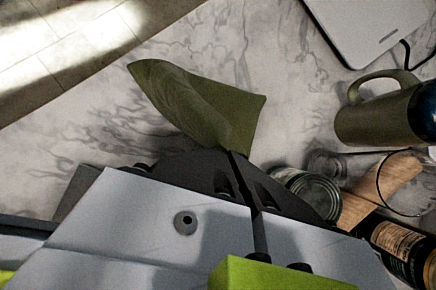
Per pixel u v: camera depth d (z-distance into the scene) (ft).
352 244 0.208
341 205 0.754
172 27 1.080
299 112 1.130
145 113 1.053
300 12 1.149
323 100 1.145
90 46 3.912
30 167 0.996
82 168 0.971
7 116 3.747
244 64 1.110
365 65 1.110
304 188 0.751
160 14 4.053
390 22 1.131
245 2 1.122
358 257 0.197
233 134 0.448
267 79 1.119
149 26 4.025
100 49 3.927
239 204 0.199
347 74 1.163
